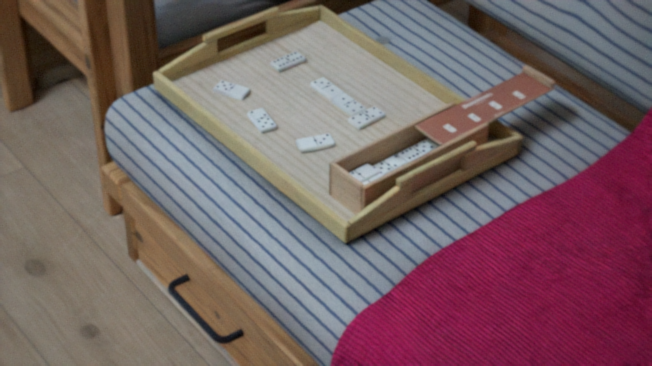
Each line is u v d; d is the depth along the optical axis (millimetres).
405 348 1533
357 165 1746
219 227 1753
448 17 2116
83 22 2081
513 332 1557
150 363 2038
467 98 1942
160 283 2085
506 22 2069
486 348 1537
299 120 1874
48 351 2057
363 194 1680
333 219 1680
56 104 2566
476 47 2040
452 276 1628
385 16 2118
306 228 1713
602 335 1553
